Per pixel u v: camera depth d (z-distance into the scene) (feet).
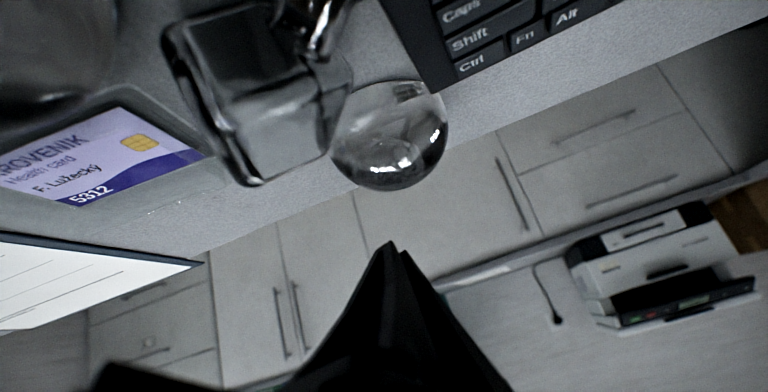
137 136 0.569
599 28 0.687
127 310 5.895
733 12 0.773
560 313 5.257
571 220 4.191
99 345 5.876
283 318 4.971
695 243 3.789
